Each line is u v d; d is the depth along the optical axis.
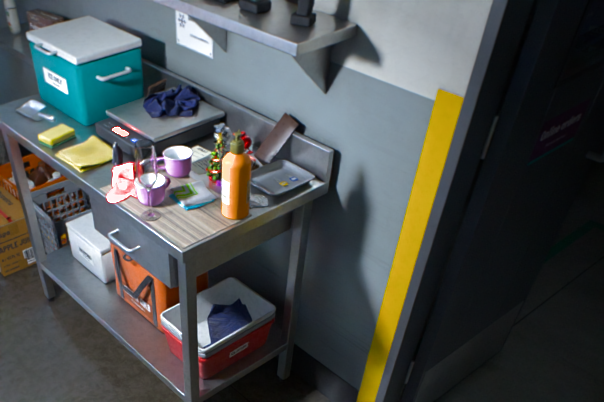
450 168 1.563
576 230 3.258
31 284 3.028
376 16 1.528
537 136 1.625
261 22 1.594
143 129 1.987
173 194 1.833
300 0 1.533
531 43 1.382
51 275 2.711
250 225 1.768
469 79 1.417
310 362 2.466
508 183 1.681
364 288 2.026
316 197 1.894
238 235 1.759
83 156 2.001
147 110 2.071
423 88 1.523
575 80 1.575
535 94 1.481
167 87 2.266
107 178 1.923
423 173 1.636
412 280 1.839
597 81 1.664
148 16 2.216
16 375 2.609
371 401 2.279
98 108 2.153
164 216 1.768
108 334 2.772
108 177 1.927
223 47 1.976
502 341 2.563
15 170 2.425
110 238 1.894
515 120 1.493
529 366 2.593
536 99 1.499
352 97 1.700
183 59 2.180
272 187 1.861
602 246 3.159
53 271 2.706
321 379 2.463
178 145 2.038
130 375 2.597
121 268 2.428
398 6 1.472
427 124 1.562
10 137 2.331
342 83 1.703
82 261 2.715
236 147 1.614
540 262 2.272
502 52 1.377
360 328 2.137
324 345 2.344
